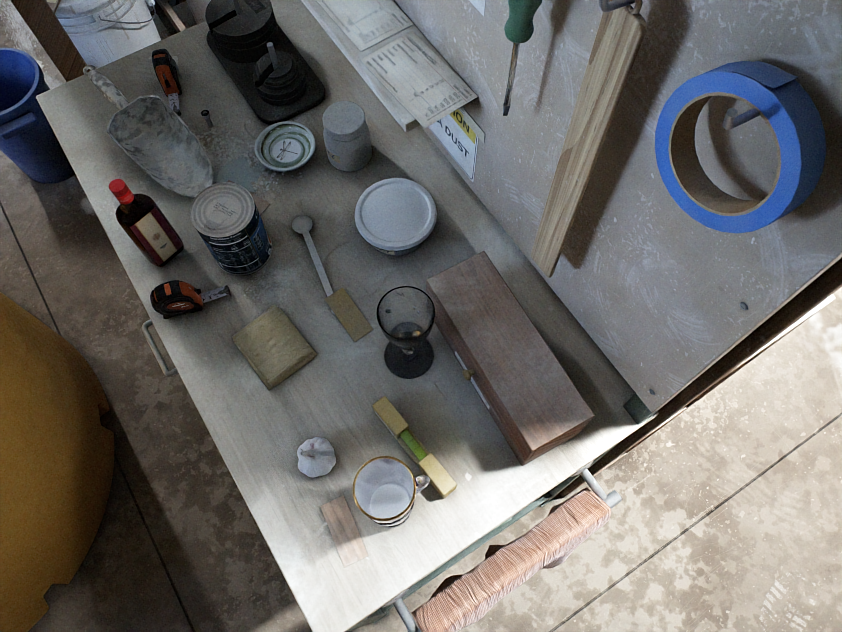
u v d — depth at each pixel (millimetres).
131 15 1811
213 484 1646
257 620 1520
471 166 876
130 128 1062
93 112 1108
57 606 1537
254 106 1095
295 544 828
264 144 1061
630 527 1595
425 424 888
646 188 571
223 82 1132
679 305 620
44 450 1358
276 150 1062
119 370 1769
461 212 1022
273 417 894
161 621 1522
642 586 1541
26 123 1739
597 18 514
